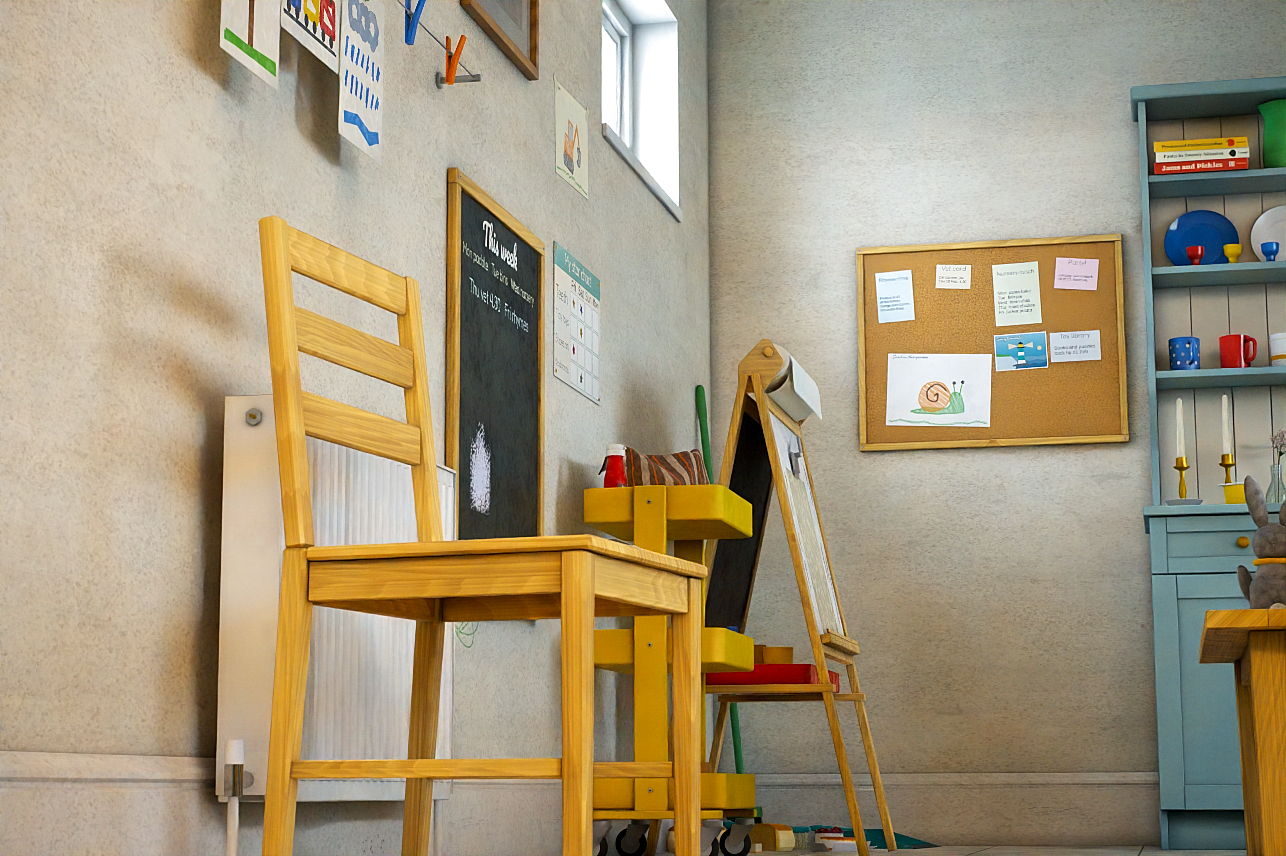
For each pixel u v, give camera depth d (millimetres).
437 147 4334
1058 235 6731
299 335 3025
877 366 6777
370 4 3782
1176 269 6414
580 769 2749
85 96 2904
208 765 3168
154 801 2973
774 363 5586
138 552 3005
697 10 6910
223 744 3138
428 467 3308
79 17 2896
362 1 3744
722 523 5064
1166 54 6742
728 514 5054
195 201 3227
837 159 6908
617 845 5308
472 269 4484
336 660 3373
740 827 5248
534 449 4879
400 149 4119
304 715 3235
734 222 6948
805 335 6849
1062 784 6480
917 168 6851
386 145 4044
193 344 3202
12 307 2698
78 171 2878
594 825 4931
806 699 5993
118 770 2882
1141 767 6459
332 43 3602
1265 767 3945
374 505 3553
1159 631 6041
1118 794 6440
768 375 5585
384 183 4026
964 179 6816
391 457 3228
